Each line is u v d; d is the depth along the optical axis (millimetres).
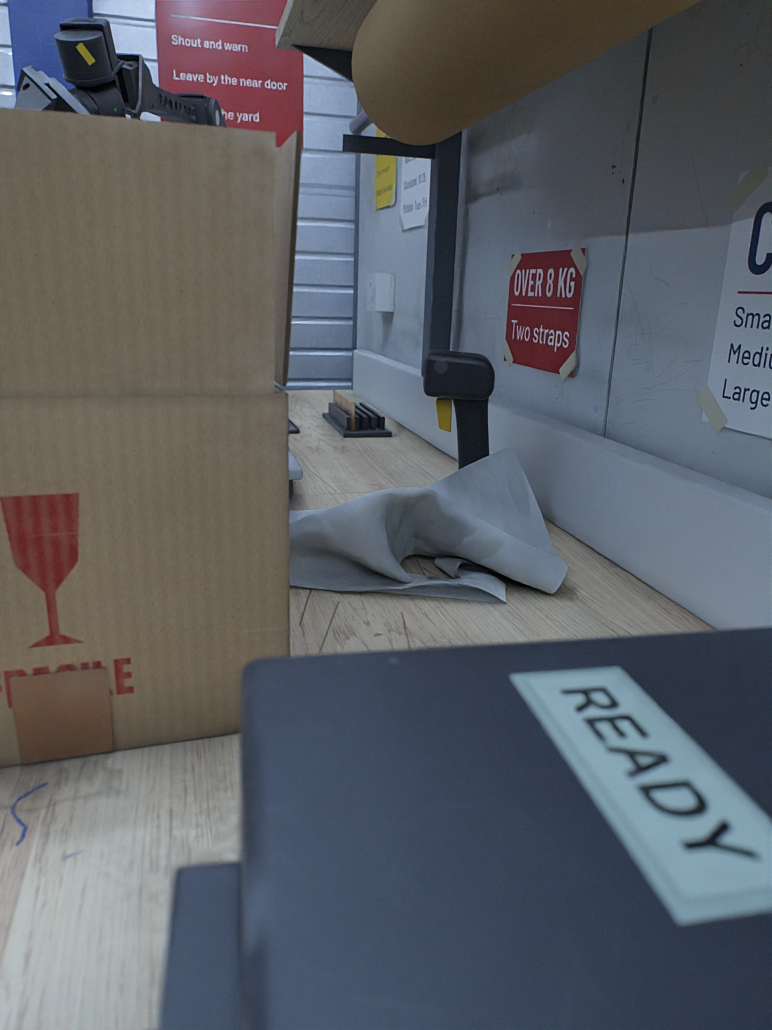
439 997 116
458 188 1182
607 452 735
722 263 643
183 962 147
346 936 127
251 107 1853
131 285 342
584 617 609
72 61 882
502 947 126
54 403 351
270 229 351
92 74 895
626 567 711
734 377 630
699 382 680
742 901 136
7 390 343
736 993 118
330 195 1974
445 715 195
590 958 124
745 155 610
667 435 730
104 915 306
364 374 1732
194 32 1773
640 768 174
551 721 193
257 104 1854
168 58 1775
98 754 409
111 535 377
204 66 1800
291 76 1855
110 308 343
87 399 355
